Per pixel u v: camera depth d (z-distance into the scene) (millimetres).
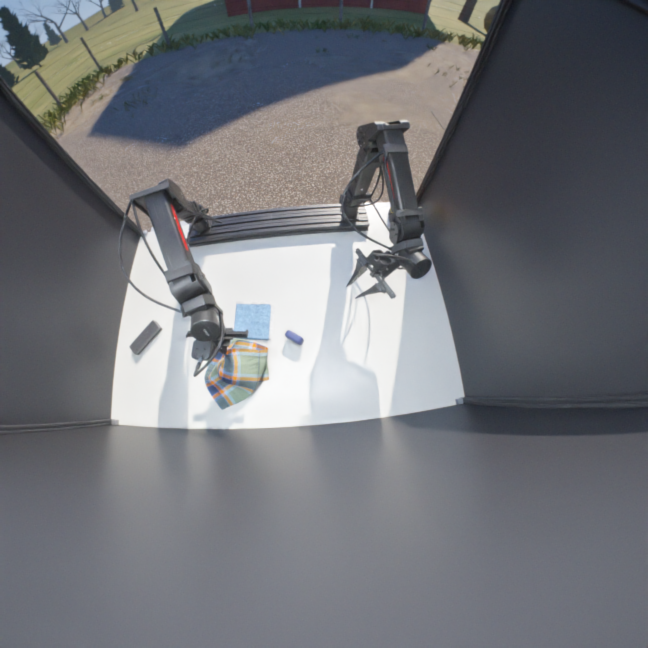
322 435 509
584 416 245
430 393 690
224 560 109
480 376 605
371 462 293
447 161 639
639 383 195
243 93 2948
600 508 80
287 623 65
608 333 250
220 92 3008
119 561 89
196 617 63
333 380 707
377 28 4232
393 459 292
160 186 412
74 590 55
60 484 169
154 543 116
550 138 292
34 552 67
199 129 2606
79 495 158
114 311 737
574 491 109
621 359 227
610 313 246
